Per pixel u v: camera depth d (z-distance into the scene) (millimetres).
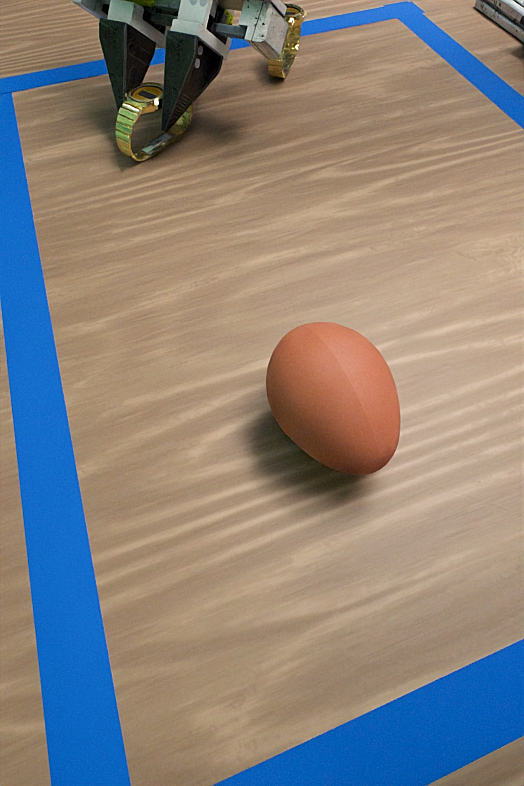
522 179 376
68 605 223
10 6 550
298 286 323
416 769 190
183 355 295
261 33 332
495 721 198
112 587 227
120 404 278
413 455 259
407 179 378
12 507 248
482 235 345
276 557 233
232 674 208
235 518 243
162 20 367
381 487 250
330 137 409
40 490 252
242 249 342
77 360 295
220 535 239
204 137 412
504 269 327
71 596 225
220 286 324
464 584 225
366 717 199
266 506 246
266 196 371
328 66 469
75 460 261
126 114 368
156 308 315
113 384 285
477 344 296
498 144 400
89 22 526
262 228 353
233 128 418
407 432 266
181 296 320
